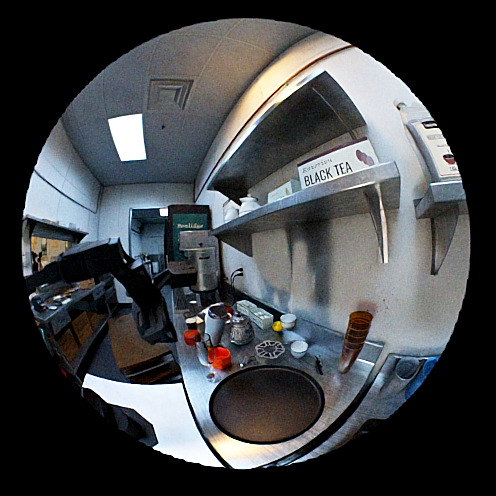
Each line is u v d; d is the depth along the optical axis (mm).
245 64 543
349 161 229
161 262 7904
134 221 5636
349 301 418
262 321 705
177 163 2382
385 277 298
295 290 678
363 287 372
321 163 294
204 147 2052
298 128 383
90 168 1273
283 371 366
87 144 717
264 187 859
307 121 337
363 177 154
